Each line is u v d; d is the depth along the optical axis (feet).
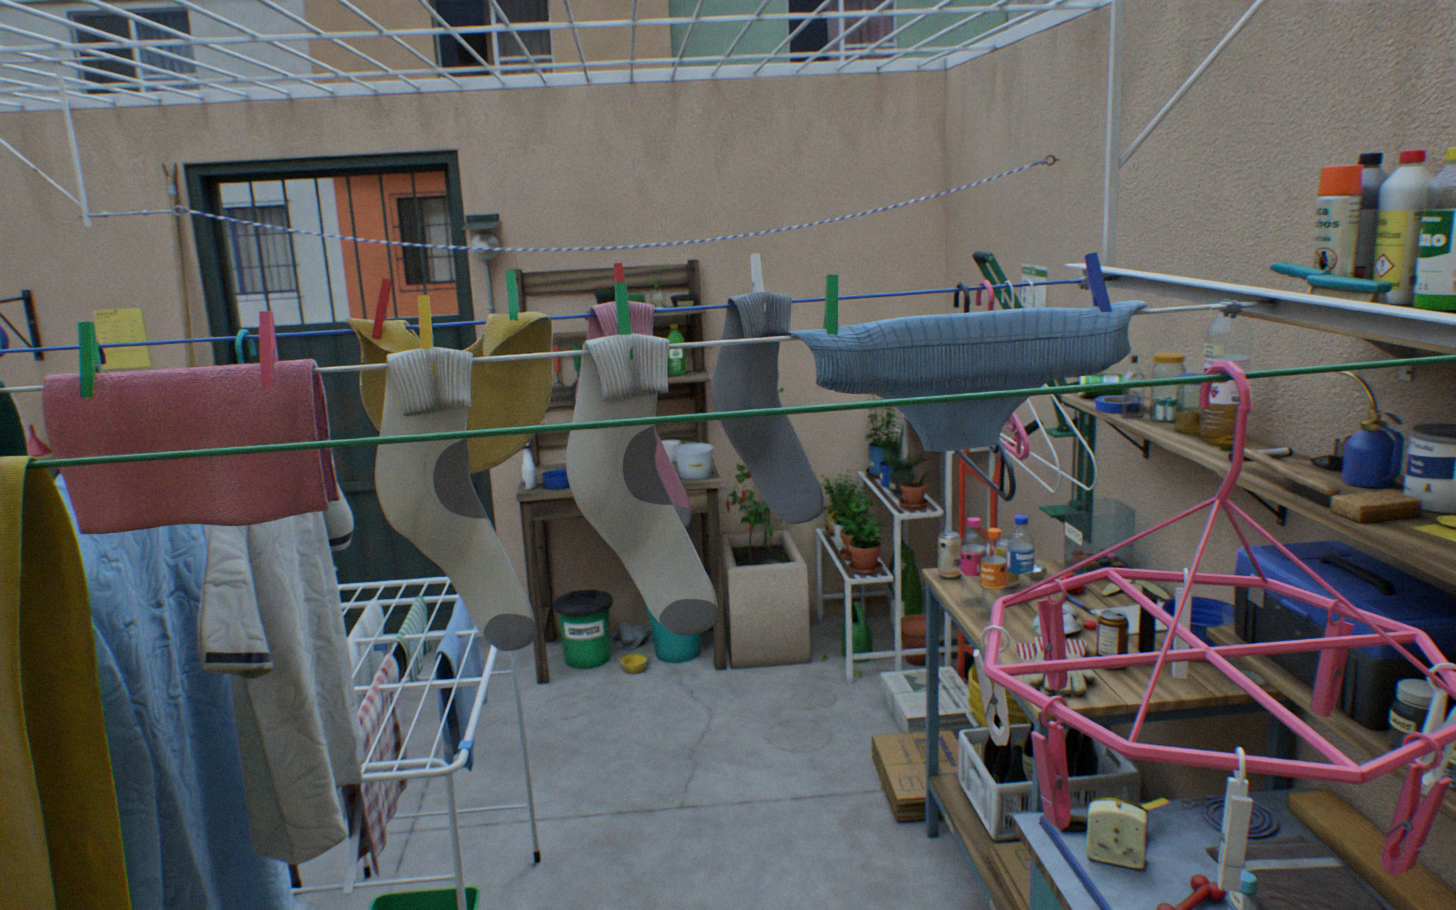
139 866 3.854
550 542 15.177
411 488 3.228
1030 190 11.422
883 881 9.679
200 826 4.722
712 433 14.986
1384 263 5.689
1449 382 5.708
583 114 13.842
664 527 3.376
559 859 10.253
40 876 2.195
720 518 15.290
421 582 9.482
